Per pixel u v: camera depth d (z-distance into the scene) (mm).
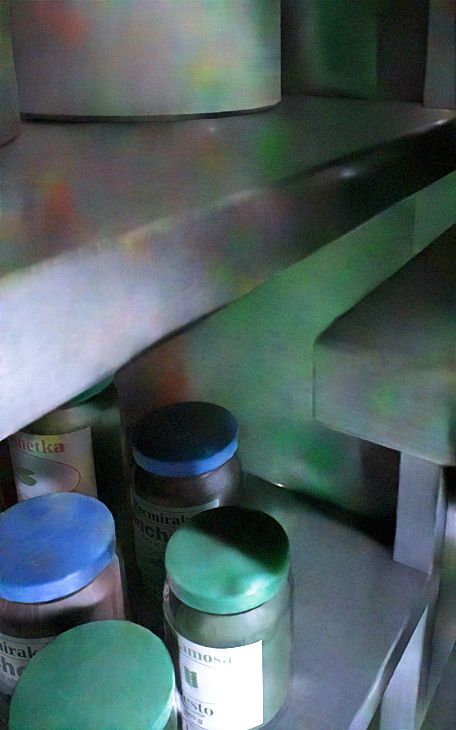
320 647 456
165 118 348
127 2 324
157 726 286
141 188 203
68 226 163
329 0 483
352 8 476
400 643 471
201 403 523
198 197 193
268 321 588
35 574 354
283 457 621
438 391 178
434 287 234
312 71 504
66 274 142
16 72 340
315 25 493
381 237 511
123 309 160
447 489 523
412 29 458
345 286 539
